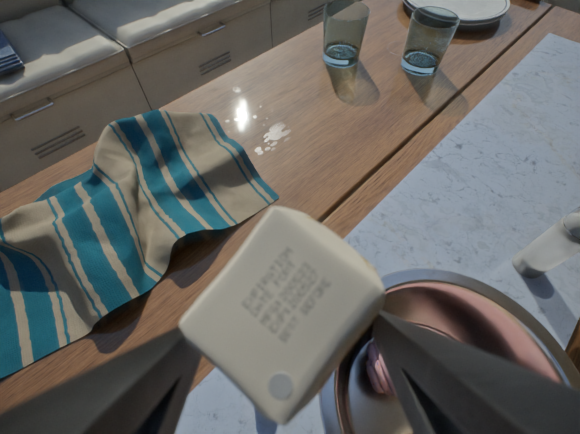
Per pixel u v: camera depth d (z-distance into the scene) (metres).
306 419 0.301
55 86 1.072
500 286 0.377
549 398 0.050
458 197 0.451
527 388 0.053
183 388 0.082
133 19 1.238
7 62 1.006
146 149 0.466
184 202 0.437
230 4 1.368
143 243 0.391
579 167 0.486
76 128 1.216
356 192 0.453
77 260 0.347
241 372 0.071
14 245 0.361
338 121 0.538
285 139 0.512
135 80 1.277
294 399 0.069
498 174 0.476
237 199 0.442
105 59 1.136
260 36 1.613
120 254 0.358
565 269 0.390
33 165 1.183
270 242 0.076
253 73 0.613
